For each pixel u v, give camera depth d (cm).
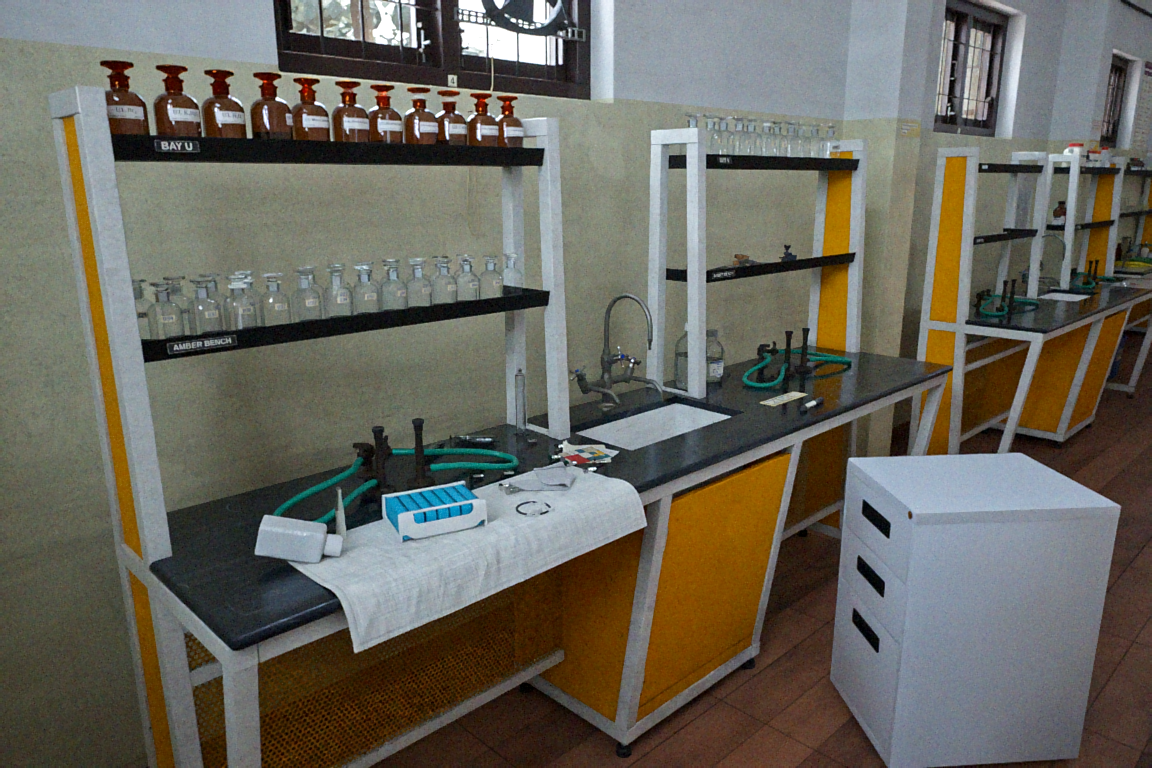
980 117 514.1
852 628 224.6
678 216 299.6
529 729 222.7
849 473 224.3
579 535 160.9
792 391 253.8
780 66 327.9
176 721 147.8
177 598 133.2
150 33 170.2
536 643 213.5
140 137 132.6
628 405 238.4
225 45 180.8
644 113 277.7
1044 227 490.0
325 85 198.2
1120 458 437.9
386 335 222.1
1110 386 564.0
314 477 181.0
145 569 143.4
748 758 211.3
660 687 215.1
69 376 170.6
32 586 172.5
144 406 137.3
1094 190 551.0
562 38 260.0
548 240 197.0
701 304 240.4
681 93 289.1
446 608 139.1
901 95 351.1
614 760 210.7
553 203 195.1
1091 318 410.9
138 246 175.5
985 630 196.8
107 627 184.5
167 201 178.0
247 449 200.3
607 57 264.9
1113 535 193.3
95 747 187.2
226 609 125.3
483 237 239.3
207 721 153.4
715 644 229.7
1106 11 525.9
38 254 163.1
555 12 254.4
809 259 281.4
